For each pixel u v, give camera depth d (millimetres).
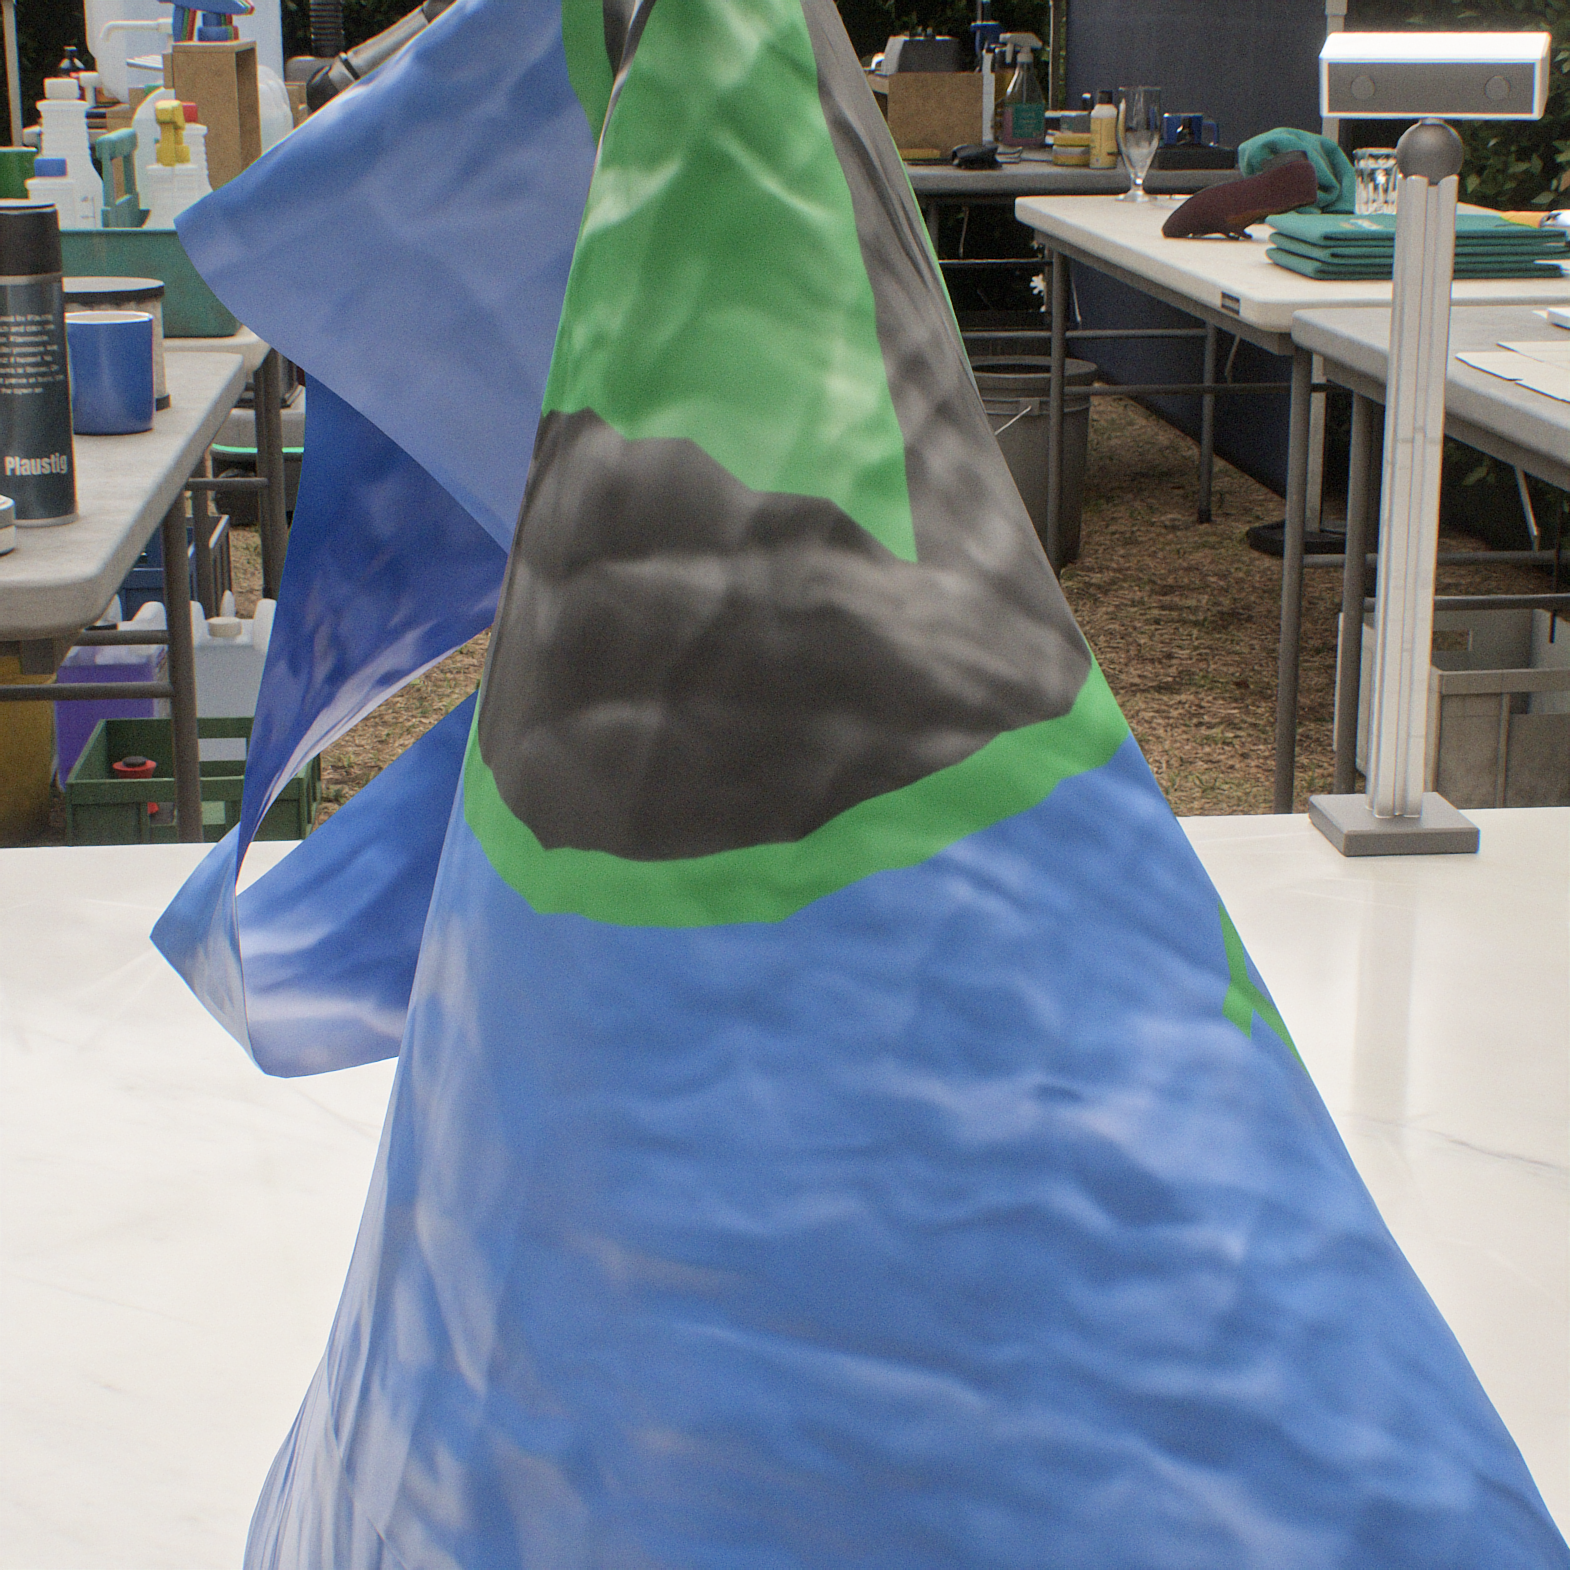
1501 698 3936
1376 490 5378
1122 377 7890
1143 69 7553
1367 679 4182
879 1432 296
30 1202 917
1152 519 6312
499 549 492
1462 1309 841
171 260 3130
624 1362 316
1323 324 3293
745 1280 307
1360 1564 284
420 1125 357
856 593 314
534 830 335
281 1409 783
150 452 2389
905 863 305
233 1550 713
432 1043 357
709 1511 307
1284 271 3892
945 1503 292
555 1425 322
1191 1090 301
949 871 304
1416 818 1292
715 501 321
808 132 339
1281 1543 284
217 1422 776
